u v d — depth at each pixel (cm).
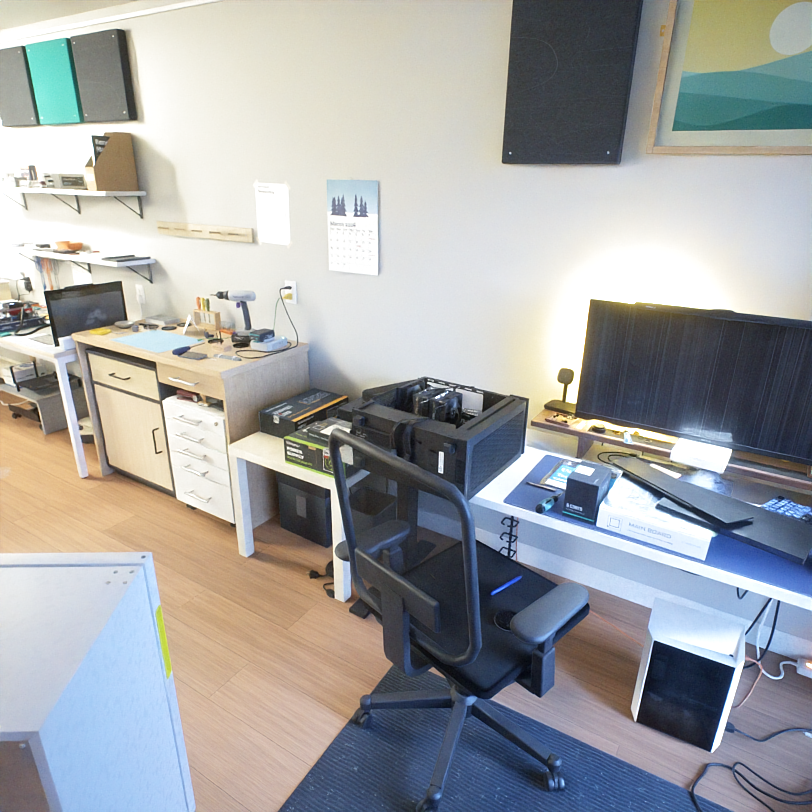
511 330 235.5
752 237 182.8
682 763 175.8
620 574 243.1
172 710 141.5
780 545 144.6
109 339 295.3
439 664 149.7
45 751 88.5
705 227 188.7
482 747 179.1
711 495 167.3
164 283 342.6
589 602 242.7
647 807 162.6
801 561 139.1
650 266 200.9
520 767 173.2
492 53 207.0
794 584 142.9
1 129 383.0
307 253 279.0
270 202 281.4
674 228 193.5
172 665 207.2
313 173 263.1
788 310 183.7
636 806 162.9
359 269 264.8
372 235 255.7
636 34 179.7
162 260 337.2
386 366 274.6
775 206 177.3
